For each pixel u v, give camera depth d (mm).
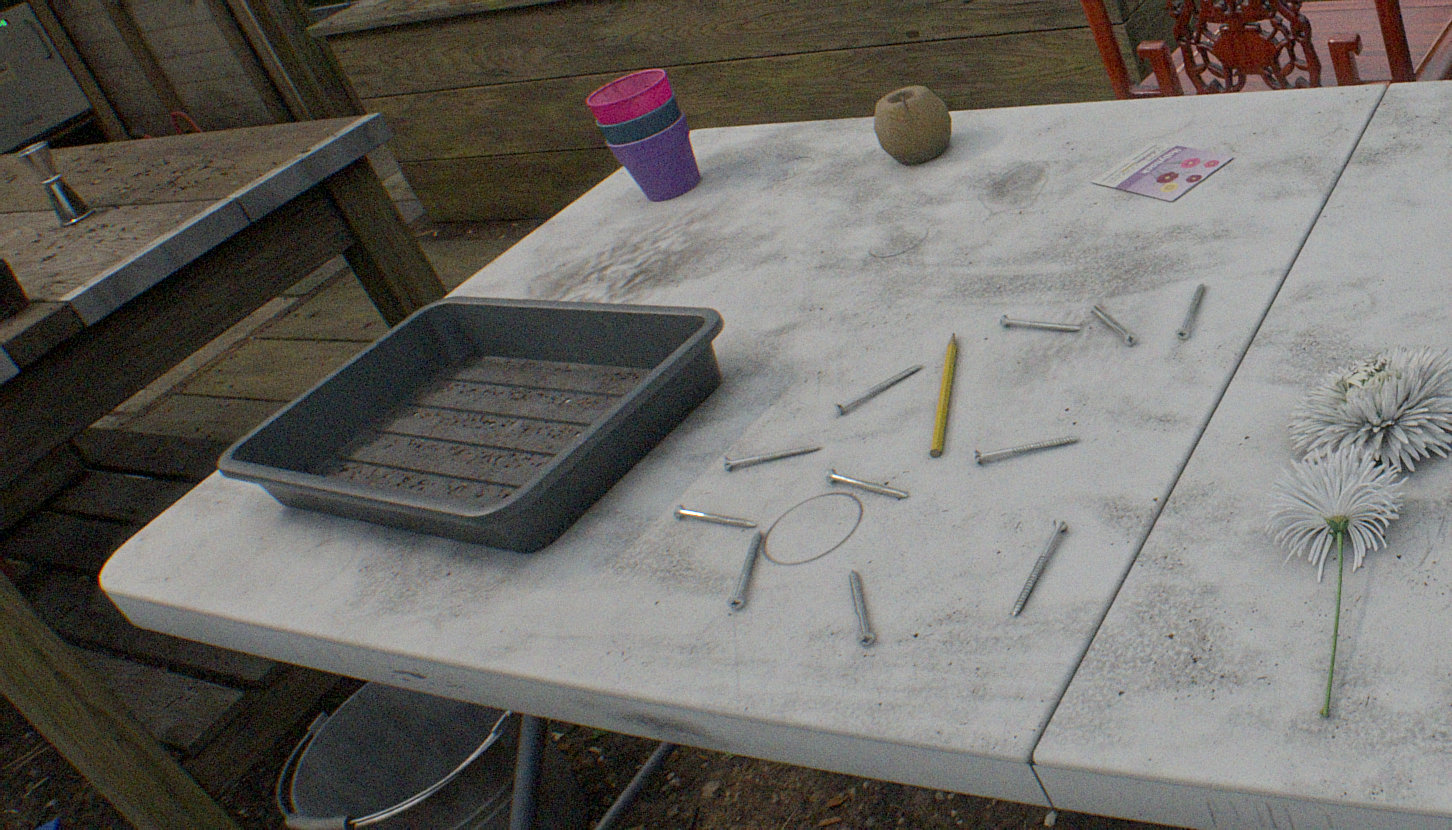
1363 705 616
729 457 897
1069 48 2622
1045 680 666
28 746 1839
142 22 4483
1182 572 718
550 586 805
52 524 1929
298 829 1277
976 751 637
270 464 954
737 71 2886
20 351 1238
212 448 2053
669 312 989
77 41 4671
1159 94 1888
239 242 1515
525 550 836
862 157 1330
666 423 933
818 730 669
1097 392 885
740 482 869
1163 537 746
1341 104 1218
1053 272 1042
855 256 1134
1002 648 692
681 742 724
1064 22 2594
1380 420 749
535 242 1307
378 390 1040
